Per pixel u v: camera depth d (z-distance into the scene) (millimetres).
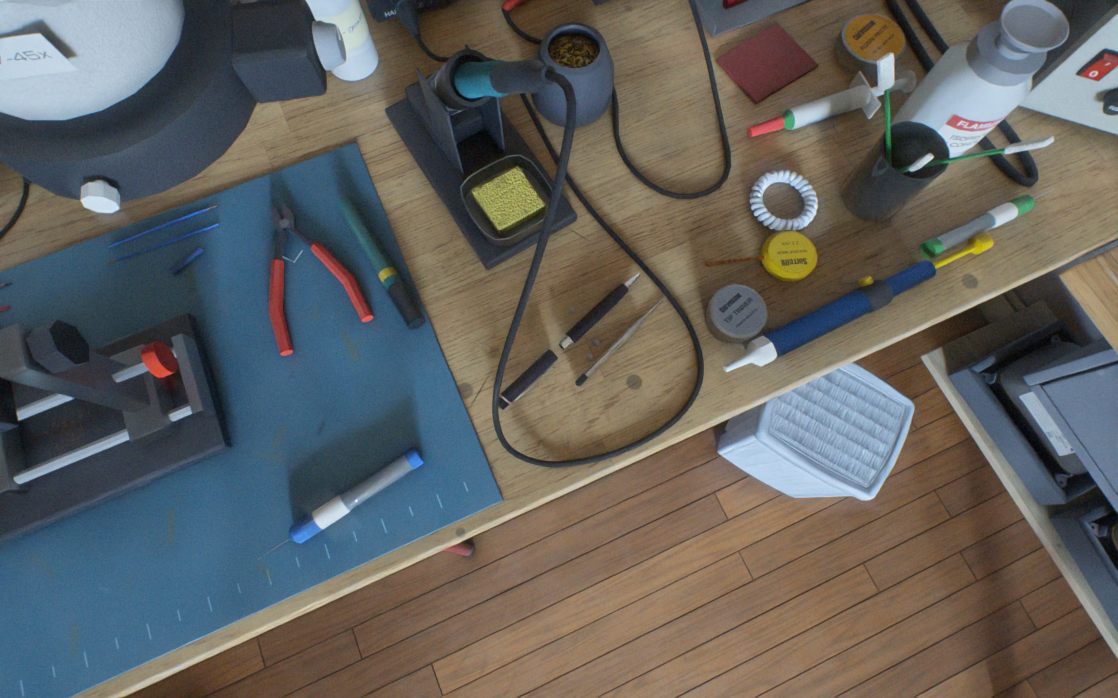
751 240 451
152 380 384
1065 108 465
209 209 456
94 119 182
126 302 434
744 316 415
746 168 469
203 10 194
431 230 453
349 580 381
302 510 392
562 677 1065
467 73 334
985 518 1145
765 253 438
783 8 513
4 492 368
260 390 415
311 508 392
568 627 1089
